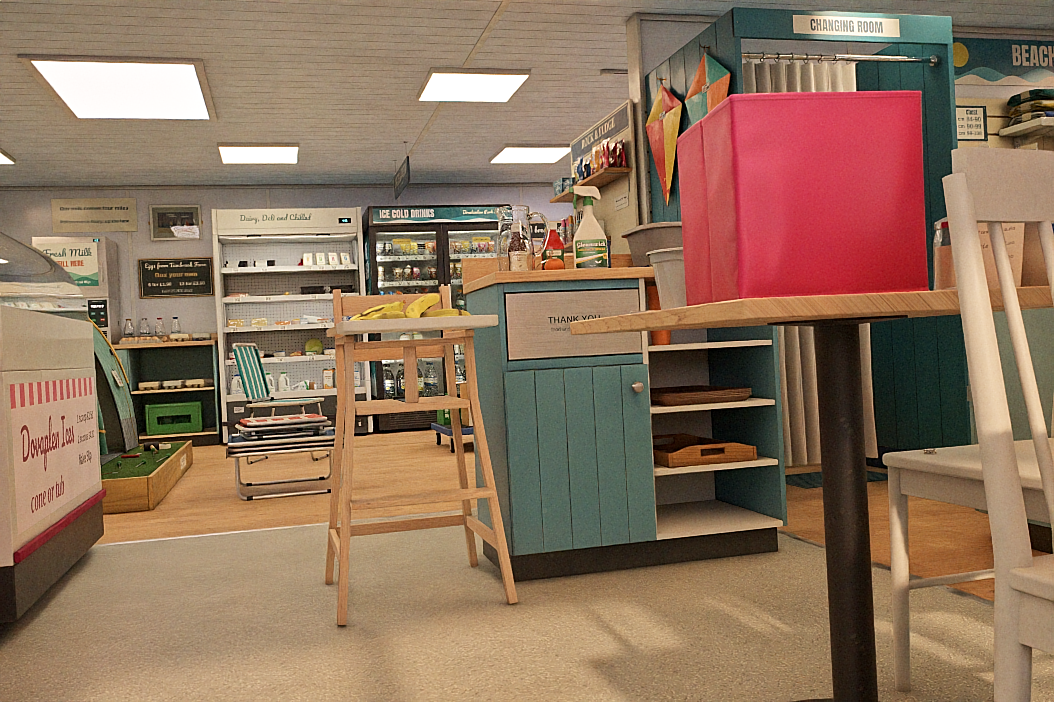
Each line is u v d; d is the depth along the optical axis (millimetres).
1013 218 991
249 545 3566
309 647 2265
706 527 2915
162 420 8063
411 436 7900
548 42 5082
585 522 2776
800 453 3892
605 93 6179
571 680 1949
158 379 8475
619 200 4921
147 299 8476
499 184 9290
